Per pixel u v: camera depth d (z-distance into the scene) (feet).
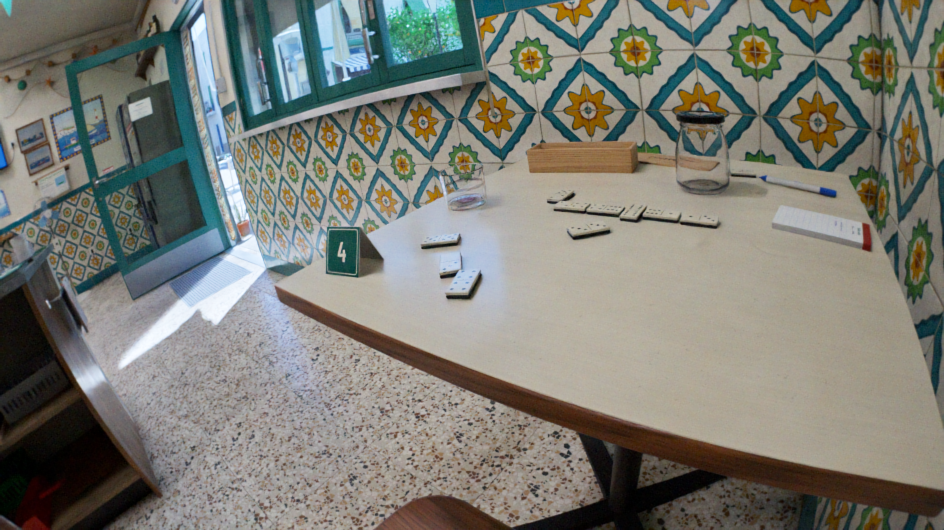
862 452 0.501
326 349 5.670
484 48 3.474
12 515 2.114
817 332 0.840
